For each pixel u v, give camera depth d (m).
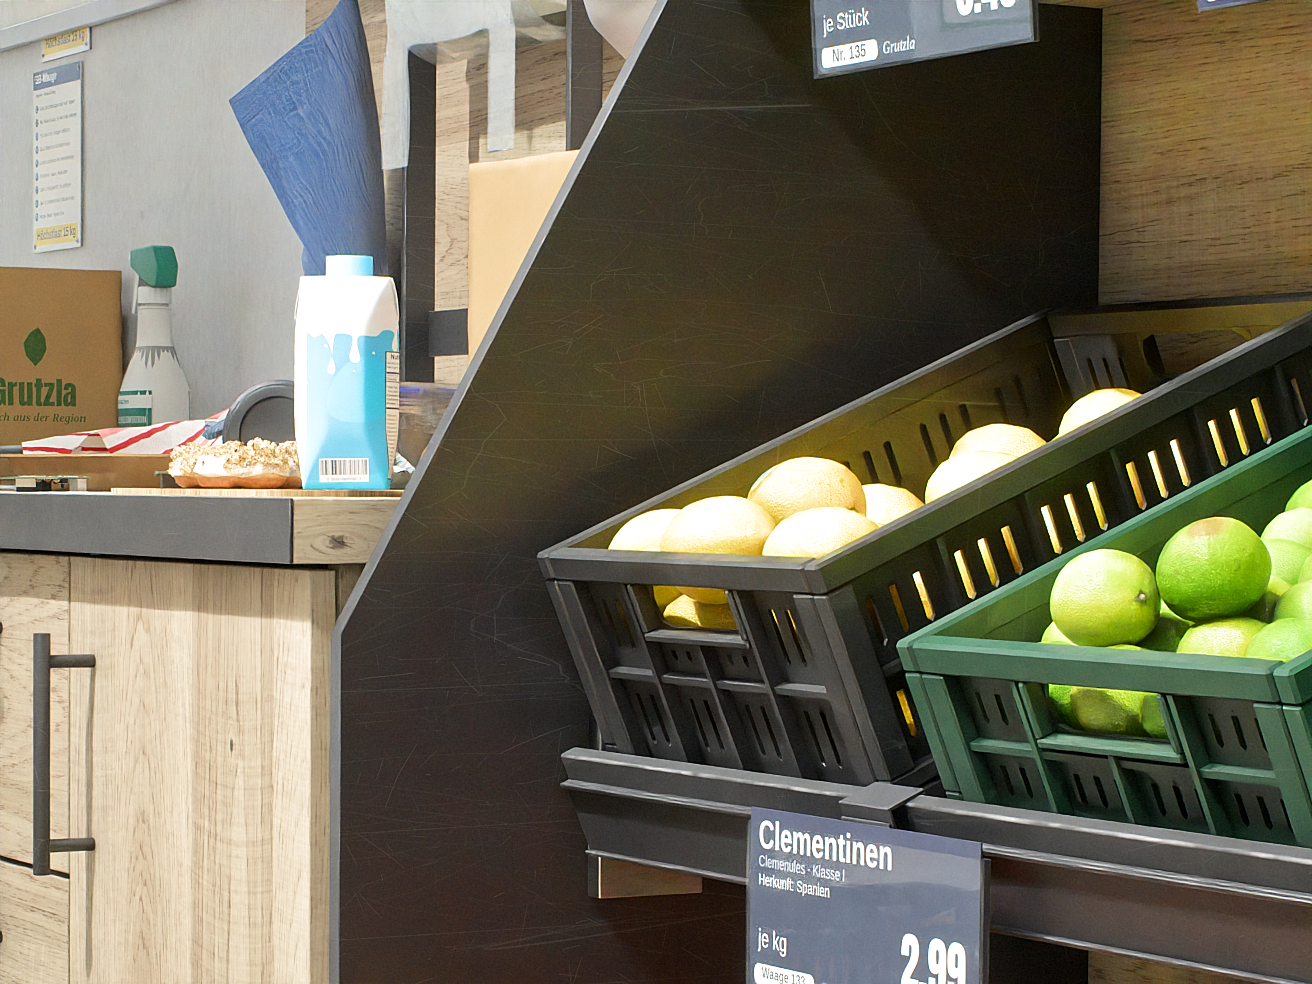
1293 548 1.782
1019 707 1.726
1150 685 1.626
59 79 4.087
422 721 2.120
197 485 2.346
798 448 2.163
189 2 3.770
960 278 2.297
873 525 1.886
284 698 2.200
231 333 3.690
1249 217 2.218
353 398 2.241
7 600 2.618
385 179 3.329
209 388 3.741
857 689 1.848
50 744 2.458
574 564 2.054
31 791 2.582
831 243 2.247
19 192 4.216
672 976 2.214
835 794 1.885
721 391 2.212
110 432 2.909
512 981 2.159
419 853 2.123
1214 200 2.247
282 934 2.209
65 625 2.518
